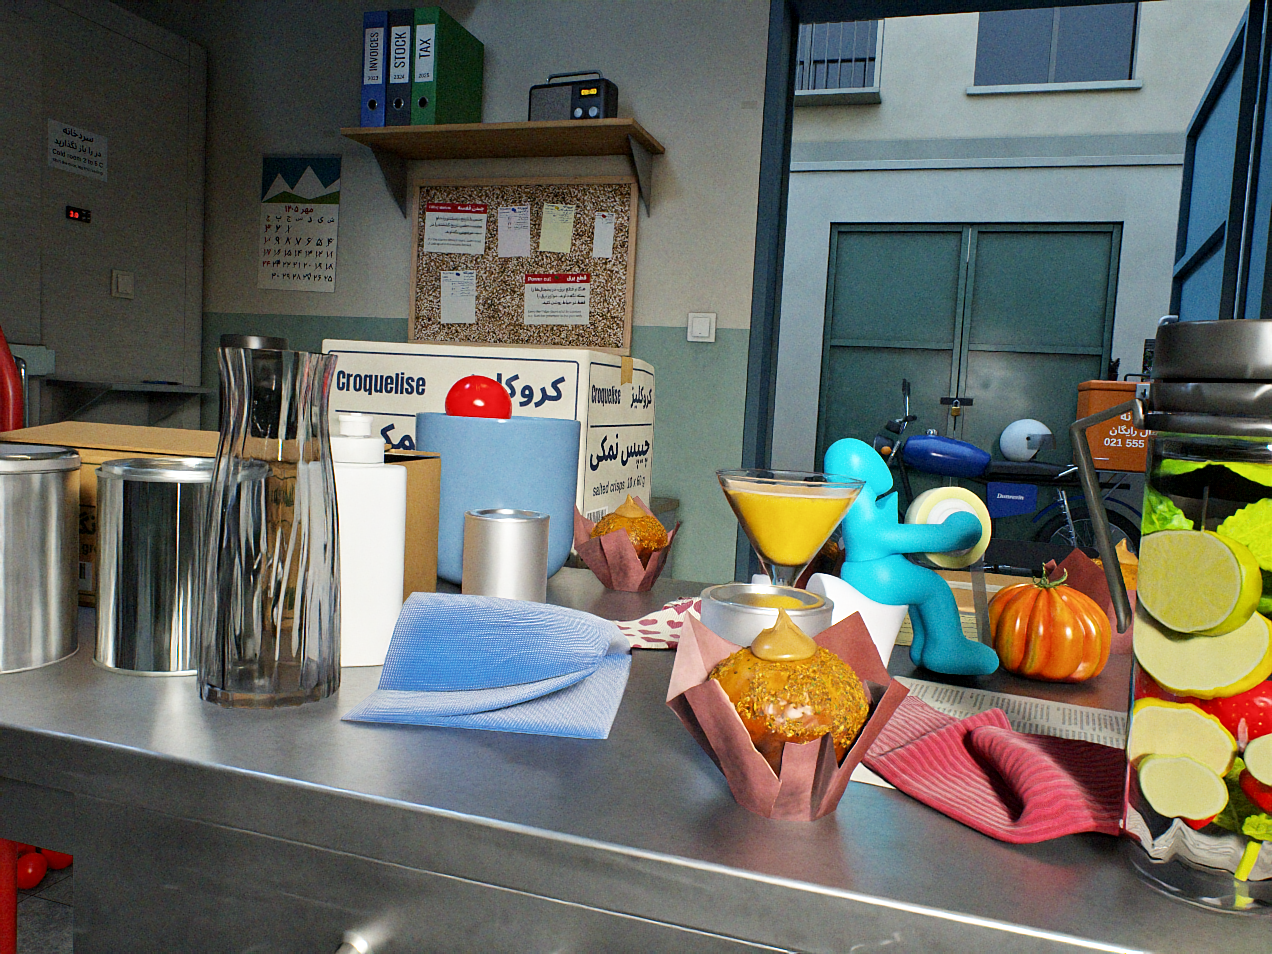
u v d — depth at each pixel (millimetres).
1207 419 359
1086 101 8204
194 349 3275
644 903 403
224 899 479
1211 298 2927
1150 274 5280
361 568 634
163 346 3145
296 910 466
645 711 581
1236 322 352
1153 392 385
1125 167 5287
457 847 428
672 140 2776
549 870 415
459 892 438
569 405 1117
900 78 8643
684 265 2786
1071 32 8380
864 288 5822
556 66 2869
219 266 3271
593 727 540
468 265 2979
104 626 603
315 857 461
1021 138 8327
